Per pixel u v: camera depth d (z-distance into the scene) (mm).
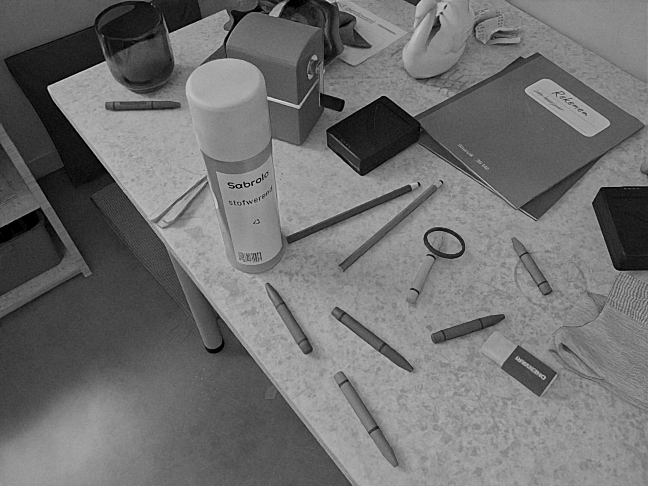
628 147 655
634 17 710
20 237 1216
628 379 481
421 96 707
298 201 612
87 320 1321
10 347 1283
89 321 1320
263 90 409
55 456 1145
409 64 696
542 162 632
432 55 691
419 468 454
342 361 507
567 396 487
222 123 405
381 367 503
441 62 698
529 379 483
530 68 725
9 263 1254
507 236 584
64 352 1276
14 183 1189
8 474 1126
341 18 774
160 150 657
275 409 1199
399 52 757
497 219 597
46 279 1333
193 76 412
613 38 746
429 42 701
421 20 653
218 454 1147
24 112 1434
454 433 470
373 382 496
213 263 567
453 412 480
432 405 484
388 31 782
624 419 475
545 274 558
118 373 1247
